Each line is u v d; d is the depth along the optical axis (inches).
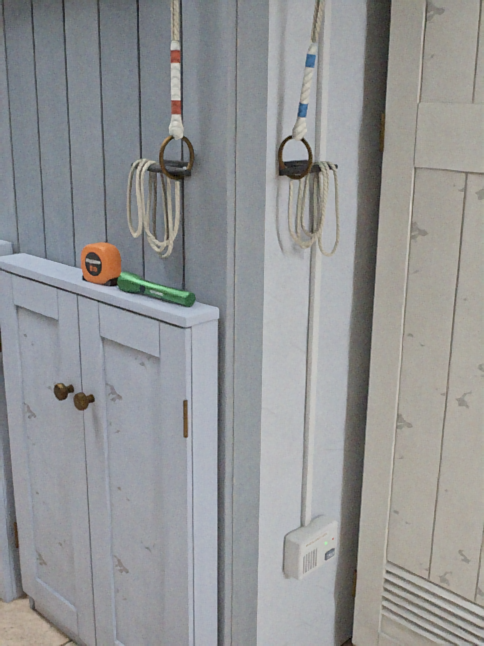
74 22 51.32
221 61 42.82
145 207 49.97
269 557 54.92
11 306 58.99
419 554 55.11
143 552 53.47
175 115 44.02
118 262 51.25
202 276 47.44
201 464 48.52
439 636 55.60
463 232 47.77
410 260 50.84
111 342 51.09
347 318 55.63
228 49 42.35
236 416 49.09
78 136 53.51
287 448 53.74
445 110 46.80
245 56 43.21
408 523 55.26
